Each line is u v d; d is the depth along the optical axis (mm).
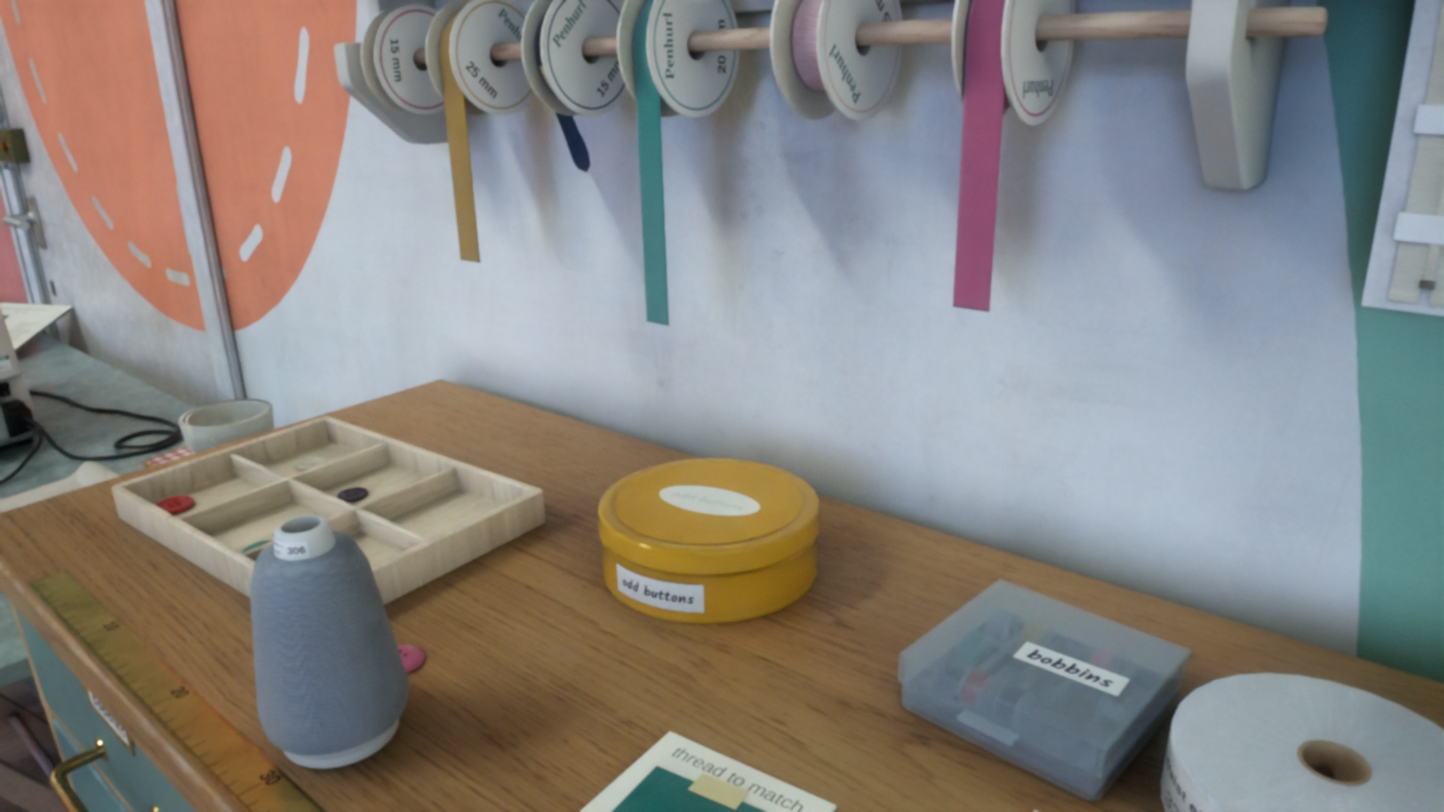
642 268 785
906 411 658
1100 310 553
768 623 542
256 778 426
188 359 1507
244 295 1295
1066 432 587
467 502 692
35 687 1616
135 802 599
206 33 1169
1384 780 362
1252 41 402
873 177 625
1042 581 578
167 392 1613
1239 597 544
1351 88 444
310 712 415
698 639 529
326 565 411
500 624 547
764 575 542
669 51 570
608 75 661
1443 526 467
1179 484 550
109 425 1351
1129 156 519
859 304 659
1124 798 404
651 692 484
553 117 805
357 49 792
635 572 549
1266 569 530
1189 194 504
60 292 1877
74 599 578
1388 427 472
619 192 779
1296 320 487
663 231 604
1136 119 511
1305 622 524
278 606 405
